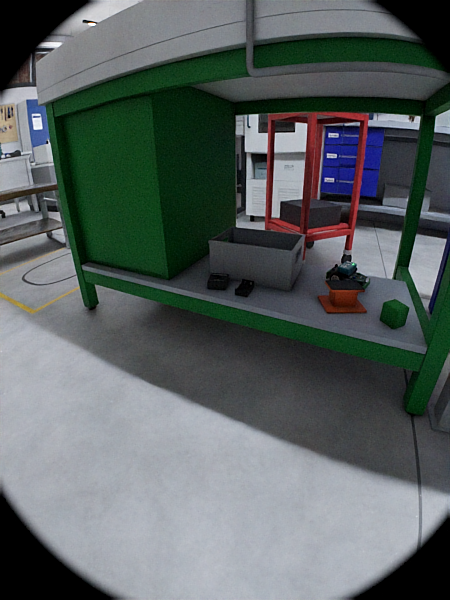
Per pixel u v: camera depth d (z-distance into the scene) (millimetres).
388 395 713
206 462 568
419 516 433
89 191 921
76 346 922
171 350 906
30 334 981
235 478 537
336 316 696
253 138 2228
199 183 983
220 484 526
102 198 903
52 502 468
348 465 549
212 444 607
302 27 437
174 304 886
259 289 839
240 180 2757
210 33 509
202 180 999
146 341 951
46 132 5116
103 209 921
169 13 524
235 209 1327
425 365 582
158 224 832
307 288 841
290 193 2304
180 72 592
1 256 1868
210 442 611
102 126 790
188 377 796
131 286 953
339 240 2016
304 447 595
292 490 511
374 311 714
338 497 492
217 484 526
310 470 546
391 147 2313
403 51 395
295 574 383
